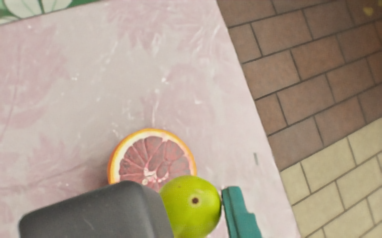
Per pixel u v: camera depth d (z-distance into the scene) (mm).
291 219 429
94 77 354
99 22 361
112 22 367
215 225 241
